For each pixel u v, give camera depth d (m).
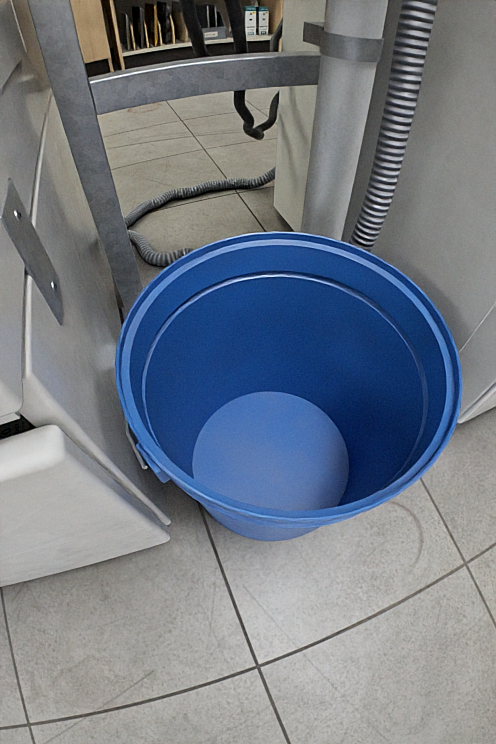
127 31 1.655
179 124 1.246
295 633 0.423
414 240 0.455
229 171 1.016
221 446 0.561
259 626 0.429
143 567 0.470
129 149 1.134
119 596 0.448
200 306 0.406
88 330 0.332
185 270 0.357
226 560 0.476
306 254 0.384
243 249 0.376
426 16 0.193
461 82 0.282
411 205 0.434
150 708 0.370
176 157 1.079
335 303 0.421
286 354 0.527
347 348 0.459
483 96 0.269
